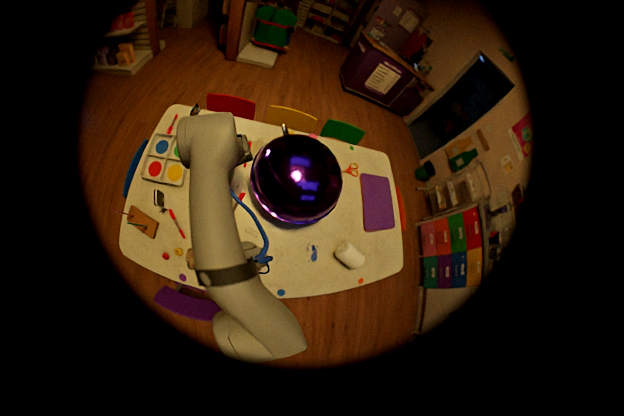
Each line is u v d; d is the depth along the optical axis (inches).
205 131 5.48
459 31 52.19
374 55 67.91
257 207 21.20
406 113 100.06
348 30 132.06
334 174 19.84
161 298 7.97
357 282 18.64
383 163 35.72
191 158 4.92
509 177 26.09
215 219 3.52
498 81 77.13
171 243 13.28
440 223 44.15
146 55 47.64
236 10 49.40
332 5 119.40
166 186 16.99
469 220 31.82
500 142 33.82
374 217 26.42
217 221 3.52
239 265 2.83
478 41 40.18
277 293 14.87
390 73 75.55
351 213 25.78
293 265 18.06
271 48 87.19
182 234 14.46
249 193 21.88
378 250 23.08
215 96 29.70
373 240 24.00
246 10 54.80
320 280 17.67
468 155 50.30
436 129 123.51
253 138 27.06
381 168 34.54
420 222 54.36
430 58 81.09
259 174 18.02
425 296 32.66
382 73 76.41
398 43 106.37
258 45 84.72
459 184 53.98
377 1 107.90
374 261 21.61
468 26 43.86
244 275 2.72
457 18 50.28
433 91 79.77
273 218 21.14
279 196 16.70
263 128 28.92
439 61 73.40
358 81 83.05
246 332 2.09
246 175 23.18
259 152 20.60
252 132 27.62
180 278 11.03
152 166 17.07
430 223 48.94
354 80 82.74
